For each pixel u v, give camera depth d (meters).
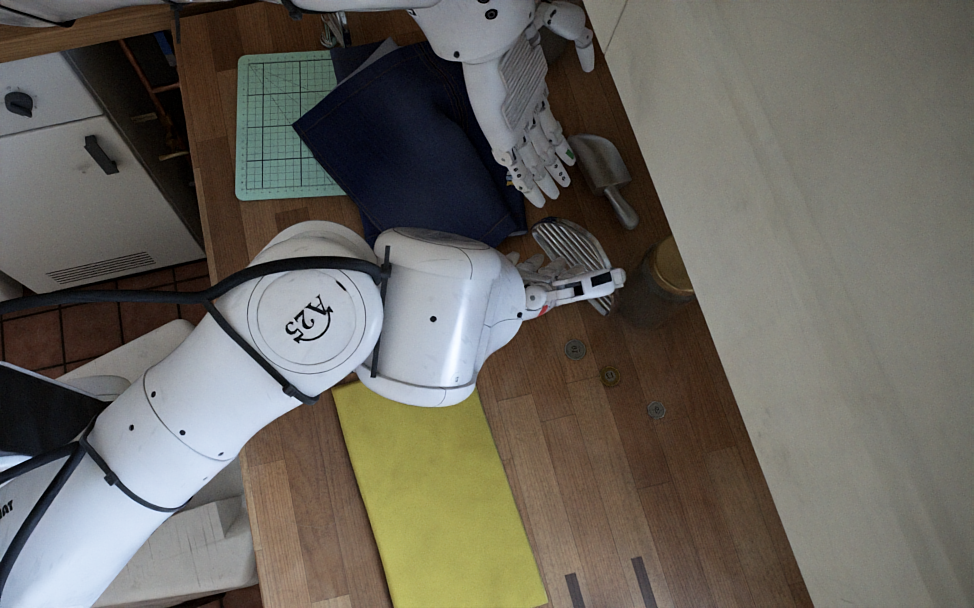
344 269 0.354
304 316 0.366
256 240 0.839
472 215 0.829
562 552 0.727
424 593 0.713
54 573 0.406
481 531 0.732
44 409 0.845
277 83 0.900
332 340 0.370
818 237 0.227
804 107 0.221
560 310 0.806
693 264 0.298
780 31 0.224
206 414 0.391
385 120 0.874
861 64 0.195
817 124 0.217
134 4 0.461
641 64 0.304
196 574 1.239
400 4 0.370
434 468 0.752
